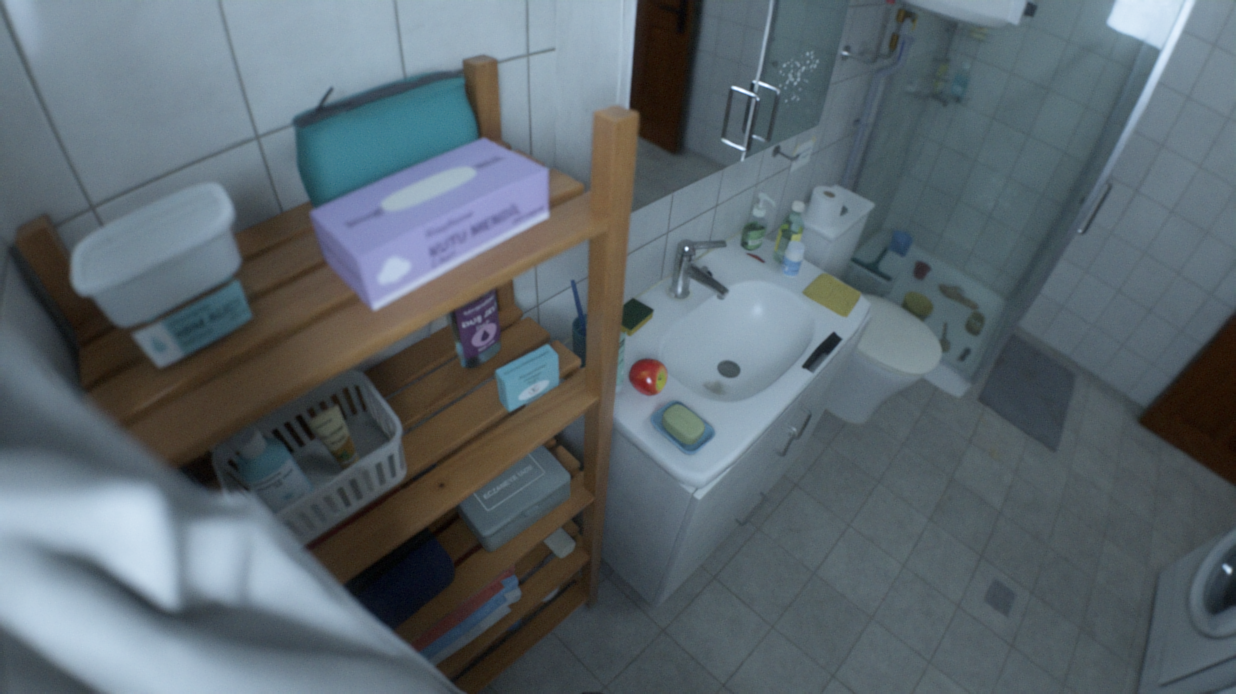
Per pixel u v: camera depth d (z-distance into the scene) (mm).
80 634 135
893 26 1666
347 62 566
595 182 596
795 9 891
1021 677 1364
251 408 392
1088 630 1451
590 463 983
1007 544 1731
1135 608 1484
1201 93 1522
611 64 710
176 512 183
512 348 895
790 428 1248
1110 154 1388
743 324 1458
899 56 1484
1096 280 2237
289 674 238
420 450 741
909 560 1704
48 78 339
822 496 1899
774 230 1805
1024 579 1622
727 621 1560
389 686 349
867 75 1714
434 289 508
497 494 951
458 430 771
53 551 139
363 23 553
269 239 559
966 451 2053
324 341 451
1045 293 2483
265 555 239
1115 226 2061
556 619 1439
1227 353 1701
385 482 677
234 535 213
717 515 1276
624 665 1452
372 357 843
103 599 148
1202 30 1411
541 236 579
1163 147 1743
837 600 1607
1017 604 1554
